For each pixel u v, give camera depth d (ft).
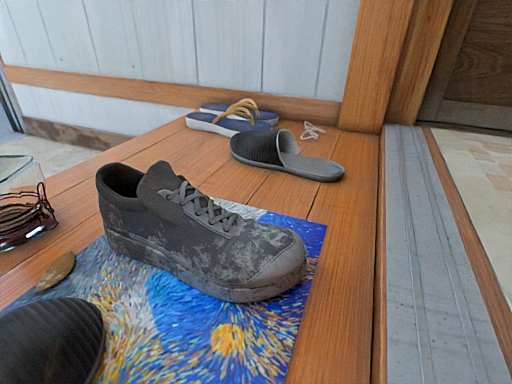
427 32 2.202
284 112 2.896
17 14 3.634
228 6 2.650
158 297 1.034
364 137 2.550
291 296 1.051
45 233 1.330
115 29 3.211
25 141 4.486
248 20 2.641
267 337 0.913
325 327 0.953
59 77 3.847
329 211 1.539
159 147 2.243
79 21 3.341
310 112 2.797
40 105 4.288
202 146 2.281
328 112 2.732
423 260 1.092
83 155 4.089
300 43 2.561
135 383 0.790
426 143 2.173
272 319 0.969
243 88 2.969
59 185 1.704
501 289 0.986
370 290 1.090
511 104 2.389
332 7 2.351
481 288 0.986
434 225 1.284
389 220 1.309
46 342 0.715
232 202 1.583
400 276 1.020
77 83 3.775
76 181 1.750
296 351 0.882
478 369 0.746
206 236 1.008
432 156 1.968
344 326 0.958
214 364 0.838
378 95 2.441
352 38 2.400
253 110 2.971
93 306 0.861
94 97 3.801
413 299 0.936
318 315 0.992
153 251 1.106
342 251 1.272
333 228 1.413
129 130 3.843
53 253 1.220
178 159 2.069
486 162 1.890
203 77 3.081
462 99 2.500
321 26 2.444
